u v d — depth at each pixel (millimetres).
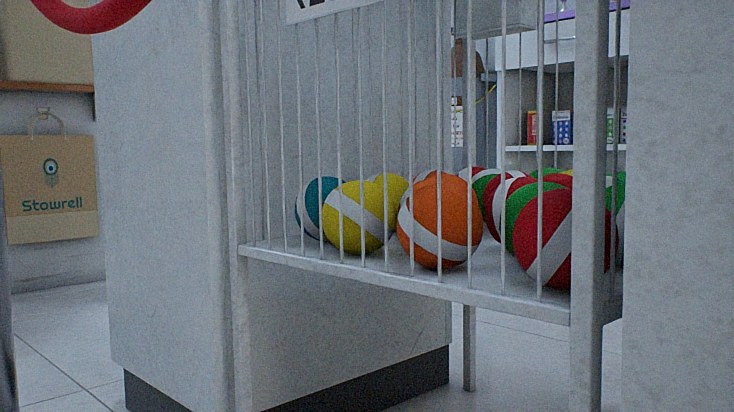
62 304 1663
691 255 338
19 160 1749
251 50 758
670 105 340
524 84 2414
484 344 1270
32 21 1702
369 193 595
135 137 865
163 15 773
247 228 769
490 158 2891
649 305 357
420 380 1018
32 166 1773
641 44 349
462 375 1102
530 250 439
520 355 1201
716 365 334
